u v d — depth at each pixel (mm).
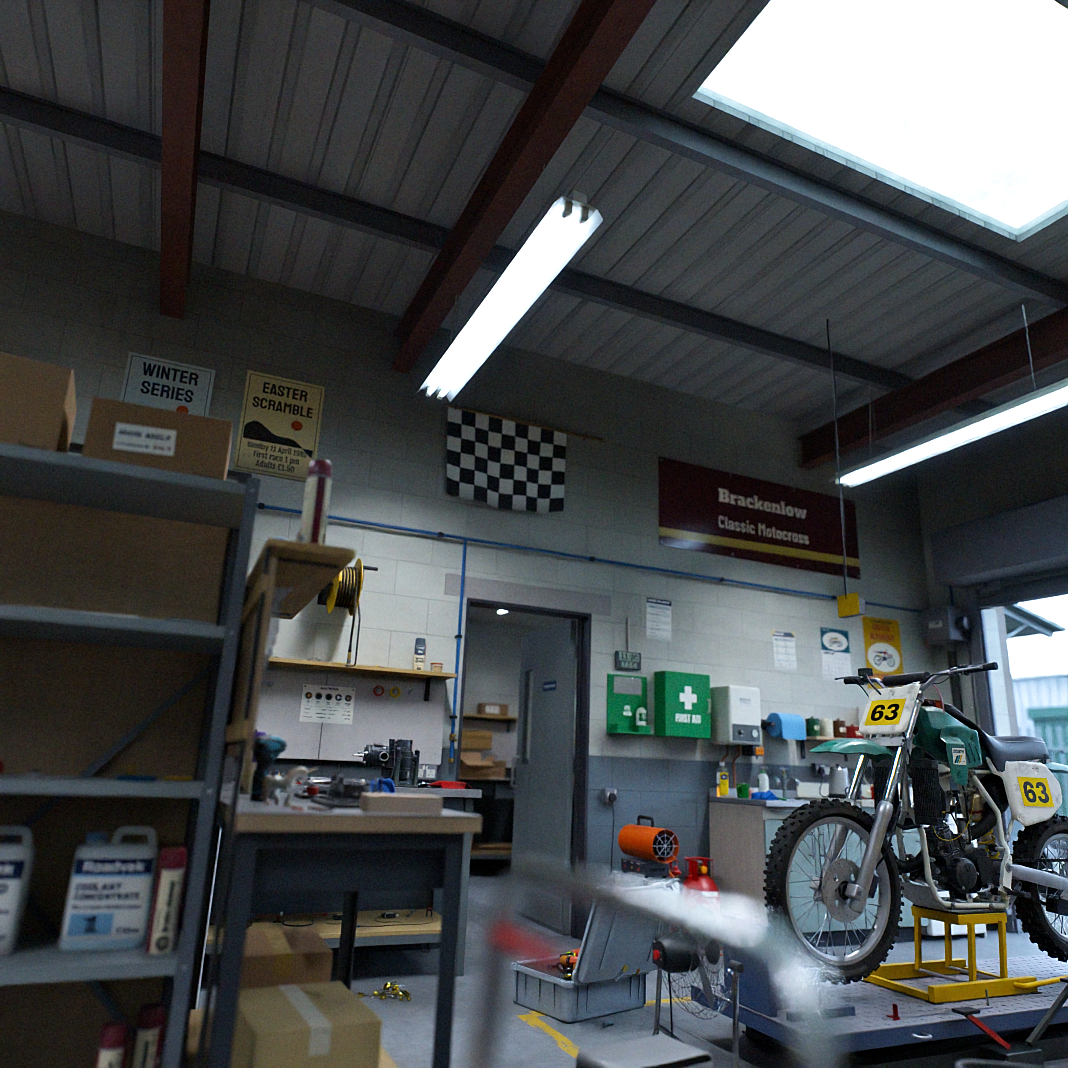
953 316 5148
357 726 4635
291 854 1888
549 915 5253
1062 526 5577
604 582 5605
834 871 3192
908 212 4228
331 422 5032
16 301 4425
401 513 5089
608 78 3486
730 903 5189
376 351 5277
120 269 4703
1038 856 3691
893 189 4068
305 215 4446
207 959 4087
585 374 5953
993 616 6498
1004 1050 2928
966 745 3555
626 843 4906
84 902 1944
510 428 5534
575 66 2952
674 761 5510
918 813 3419
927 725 3555
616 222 4398
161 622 2035
